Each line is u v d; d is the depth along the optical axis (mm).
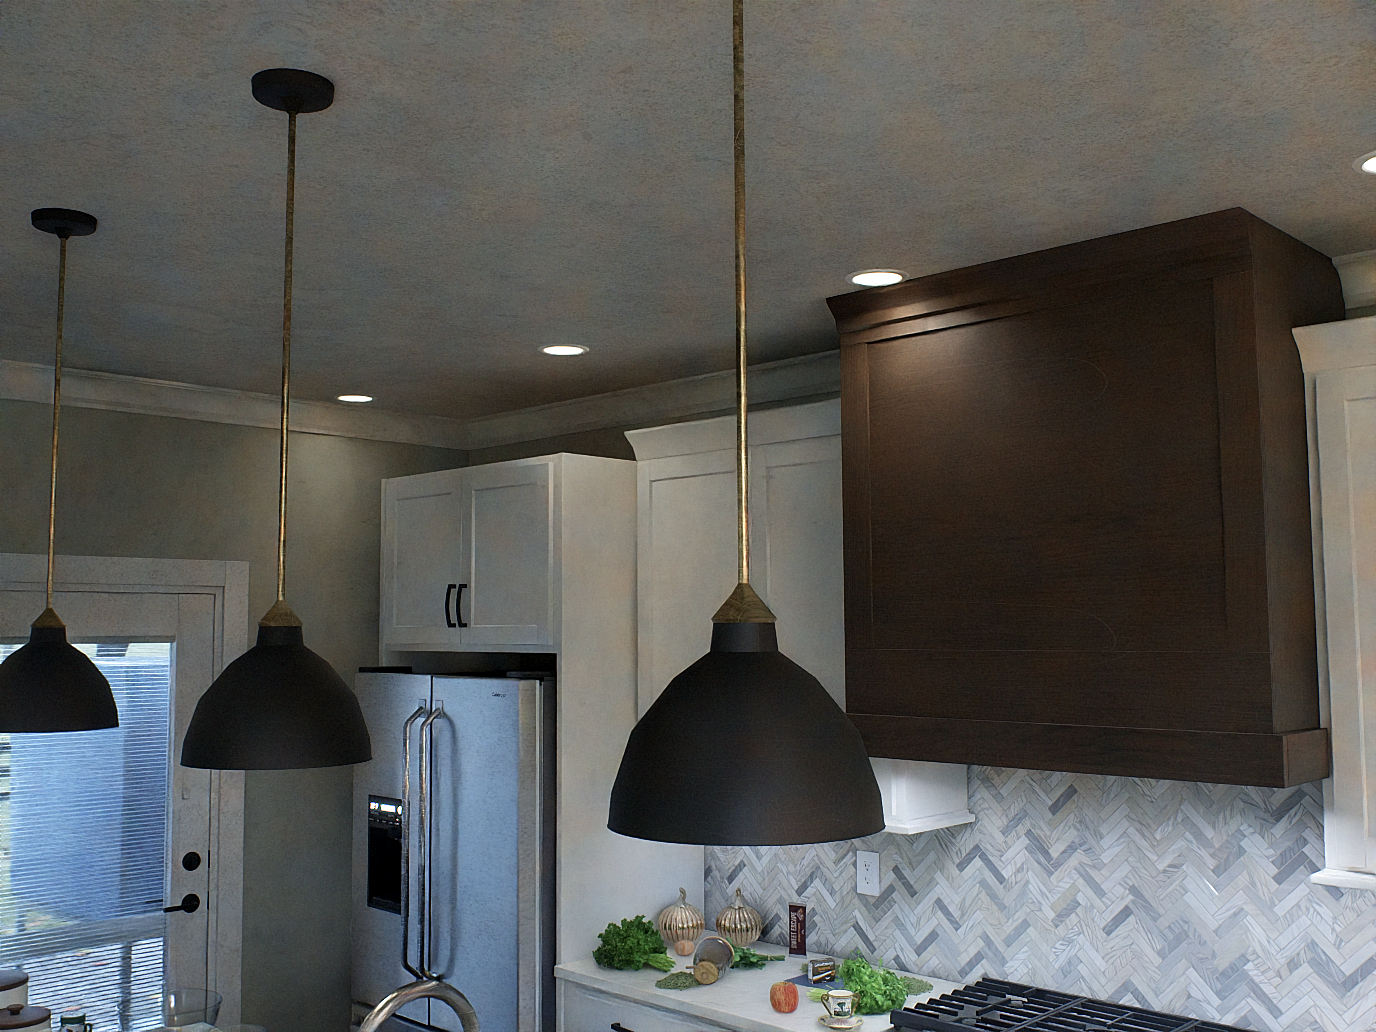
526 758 3941
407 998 1870
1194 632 2720
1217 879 3194
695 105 2128
